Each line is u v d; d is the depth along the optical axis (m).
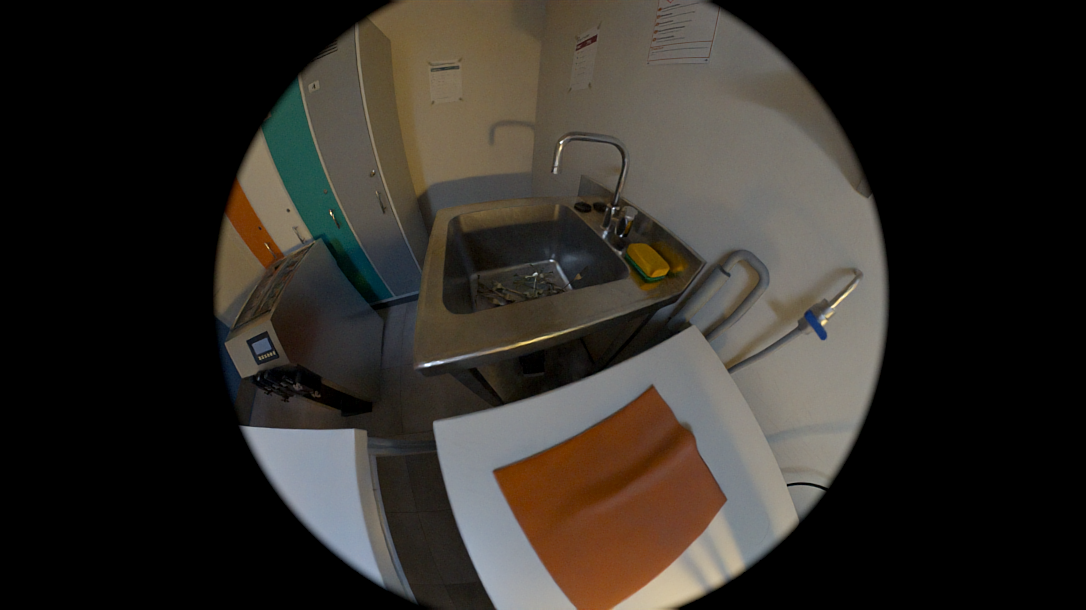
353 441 0.148
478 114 0.889
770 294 0.229
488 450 0.194
